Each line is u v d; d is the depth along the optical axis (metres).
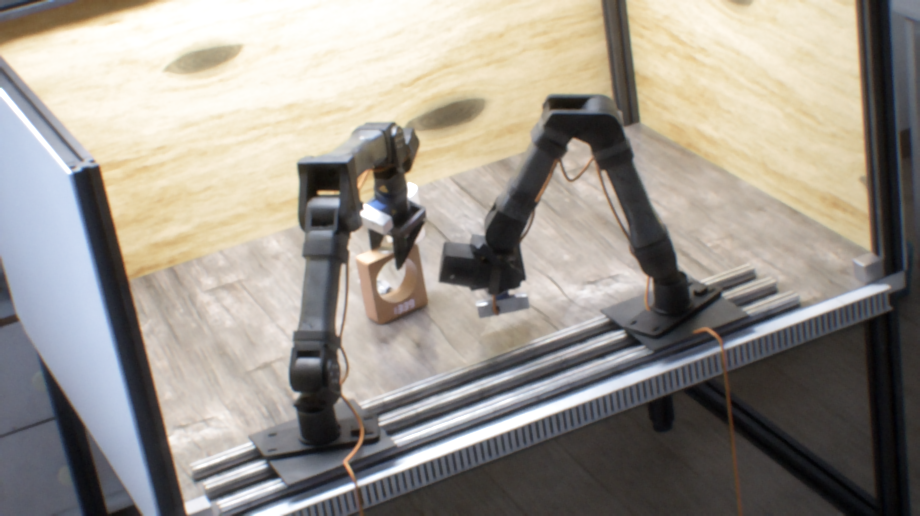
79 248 2.860
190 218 3.907
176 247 3.916
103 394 3.100
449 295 3.628
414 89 4.018
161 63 3.769
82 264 2.881
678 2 3.903
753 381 4.682
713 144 3.958
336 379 3.136
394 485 3.120
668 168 3.994
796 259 3.553
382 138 3.340
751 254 3.597
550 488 4.396
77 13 3.665
